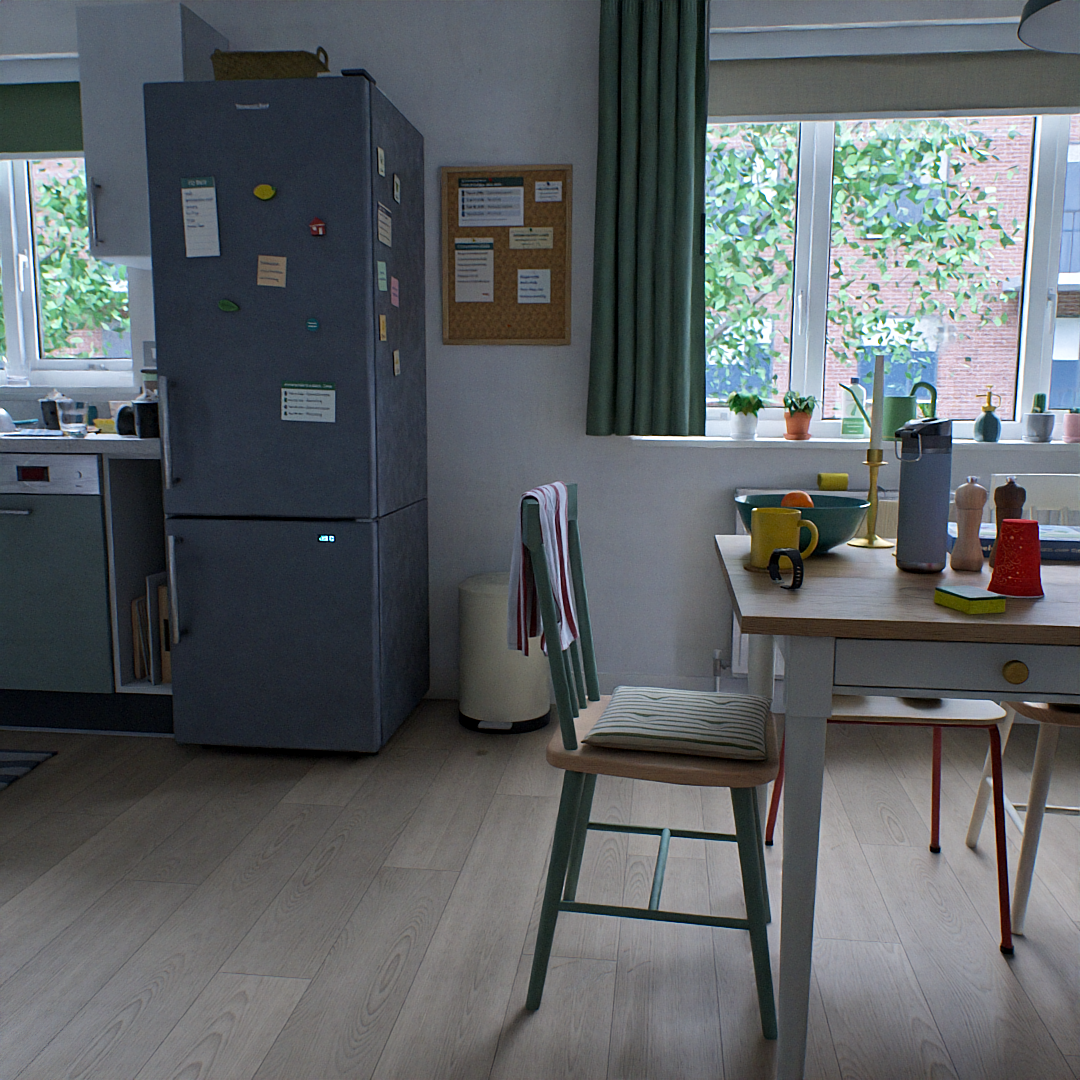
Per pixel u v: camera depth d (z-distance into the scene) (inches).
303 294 105.93
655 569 132.64
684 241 119.39
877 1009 68.87
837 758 116.35
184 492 110.60
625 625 134.17
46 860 90.12
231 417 108.75
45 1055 63.68
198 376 108.56
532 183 127.30
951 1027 66.95
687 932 78.60
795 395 129.02
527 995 68.85
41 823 97.82
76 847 92.71
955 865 90.02
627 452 130.95
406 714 124.82
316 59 113.74
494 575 127.32
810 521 66.25
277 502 109.46
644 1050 64.45
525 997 70.04
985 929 79.26
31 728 124.29
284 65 112.62
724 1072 62.40
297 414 107.72
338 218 104.38
